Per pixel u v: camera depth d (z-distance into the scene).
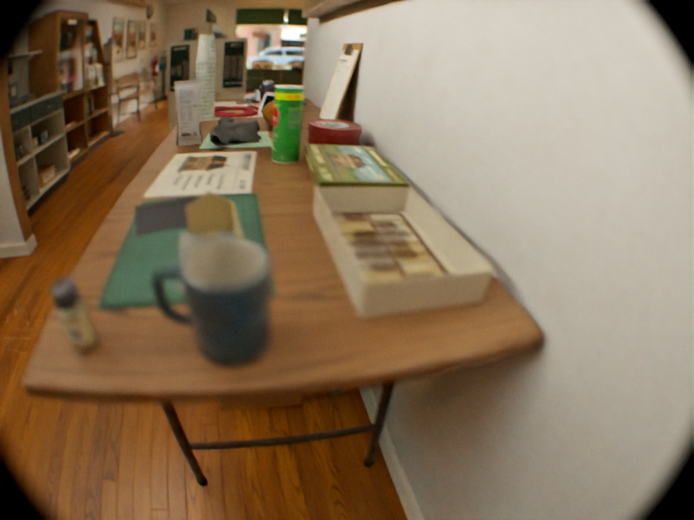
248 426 1.016
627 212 0.270
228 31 7.411
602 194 0.301
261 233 0.511
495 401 0.497
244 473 0.872
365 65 0.972
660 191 0.226
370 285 0.361
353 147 0.836
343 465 0.938
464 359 0.350
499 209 0.484
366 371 0.321
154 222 0.493
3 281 1.330
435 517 0.663
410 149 0.750
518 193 0.440
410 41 0.682
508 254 0.471
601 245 0.309
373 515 0.799
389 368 0.327
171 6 6.532
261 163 0.788
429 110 0.650
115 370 0.275
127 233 0.476
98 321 0.322
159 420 0.964
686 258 0.202
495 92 0.453
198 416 1.012
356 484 0.885
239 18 6.813
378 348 0.348
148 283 0.386
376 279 0.438
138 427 0.920
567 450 0.336
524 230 0.435
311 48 1.770
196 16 6.917
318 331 0.361
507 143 0.448
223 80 3.033
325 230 0.513
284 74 7.983
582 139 0.317
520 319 0.402
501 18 0.398
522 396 0.436
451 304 0.414
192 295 0.262
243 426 1.013
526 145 0.411
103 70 3.375
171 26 6.857
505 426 0.467
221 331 0.278
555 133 0.356
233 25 7.354
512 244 0.461
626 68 0.231
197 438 0.942
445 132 0.605
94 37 3.062
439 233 0.520
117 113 4.734
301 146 0.935
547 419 0.381
